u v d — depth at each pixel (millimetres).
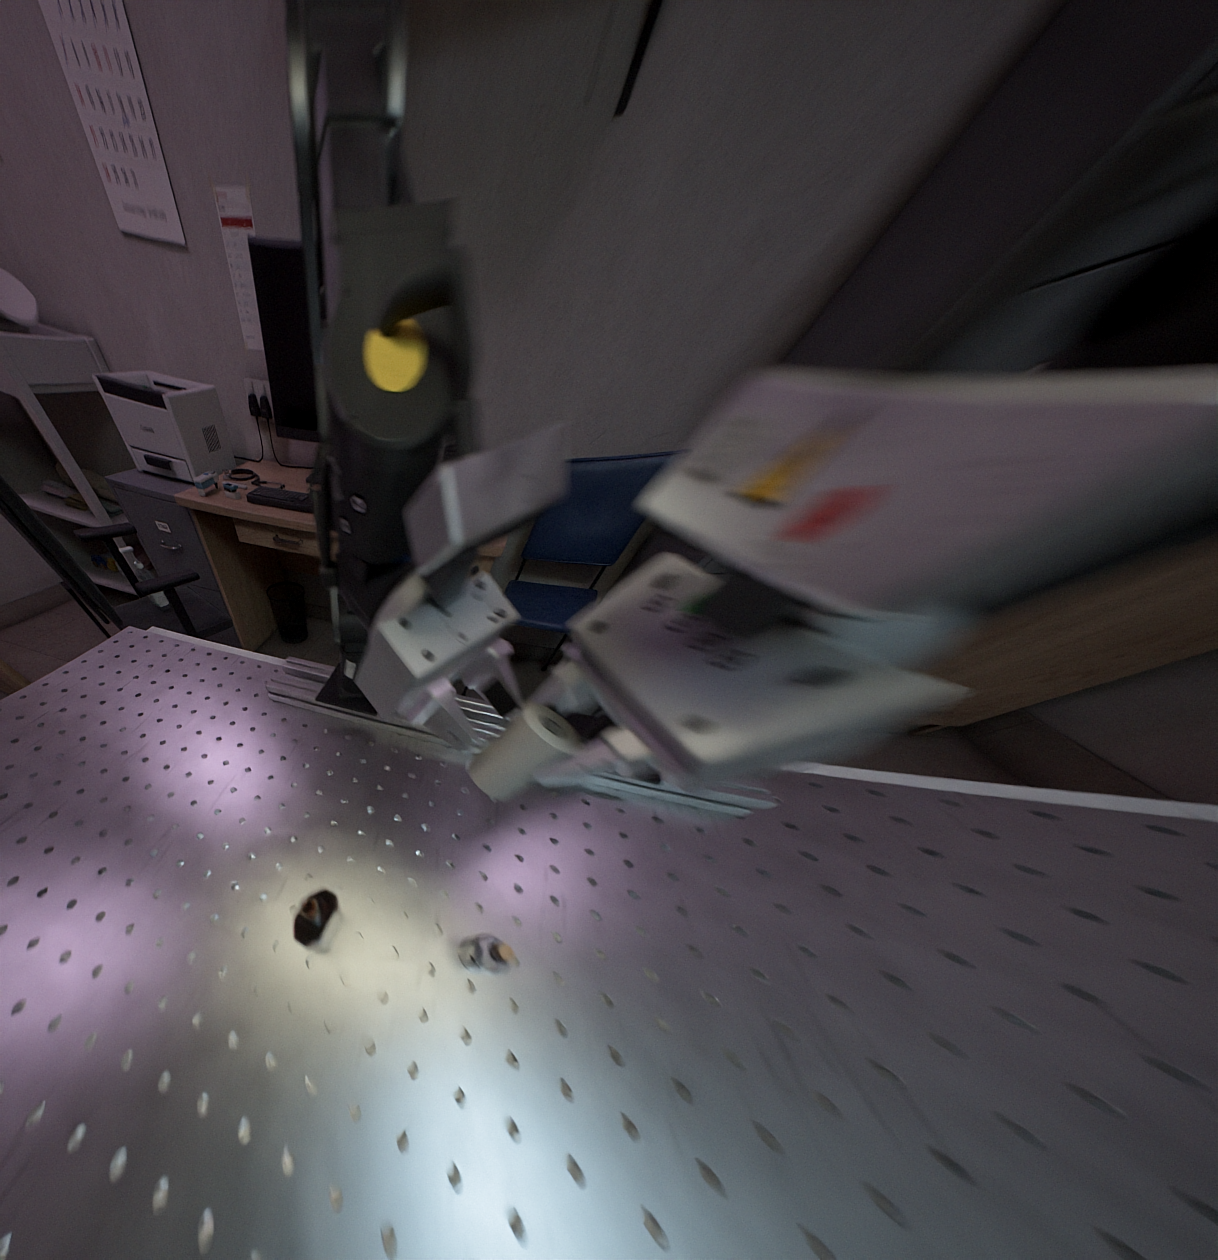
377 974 360
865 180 996
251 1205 275
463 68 1029
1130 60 745
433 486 121
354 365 127
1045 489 78
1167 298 119
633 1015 342
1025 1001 371
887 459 90
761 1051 334
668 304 1100
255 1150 289
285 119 1150
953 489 84
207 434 1490
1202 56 669
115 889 421
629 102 994
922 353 96
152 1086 313
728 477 111
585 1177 285
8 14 1292
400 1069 315
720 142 994
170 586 1089
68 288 1589
